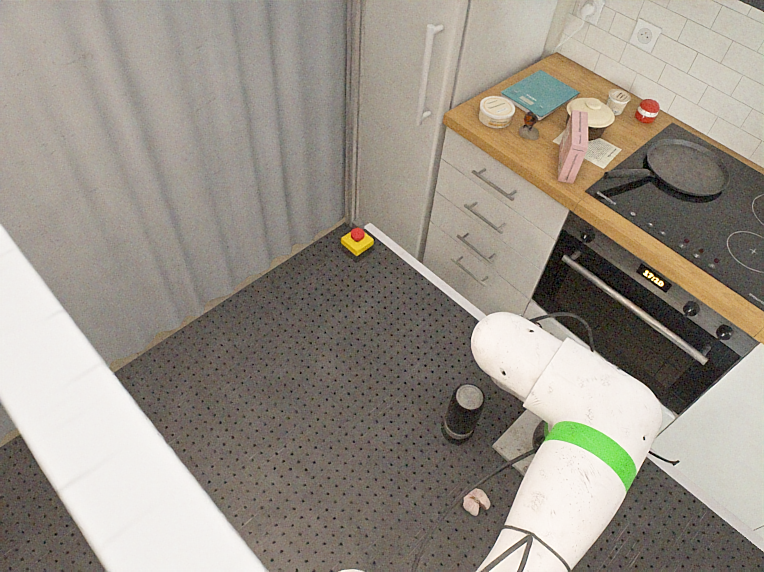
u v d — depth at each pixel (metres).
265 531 1.211
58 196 1.021
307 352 1.484
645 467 1.351
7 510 1.198
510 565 0.667
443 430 1.345
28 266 0.246
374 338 1.523
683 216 1.593
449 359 1.499
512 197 1.764
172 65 1.028
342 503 1.258
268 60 1.186
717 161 1.739
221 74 1.125
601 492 0.705
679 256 1.505
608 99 1.857
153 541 0.182
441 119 1.886
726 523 1.280
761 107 1.673
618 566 1.211
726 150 1.801
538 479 0.729
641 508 1.291
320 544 1.203
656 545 1.242
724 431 1.665
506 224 1.907
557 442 0.756
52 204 1.027
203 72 1.100
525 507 0.713
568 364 0.799
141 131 1.064
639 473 1.341
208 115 1.171
